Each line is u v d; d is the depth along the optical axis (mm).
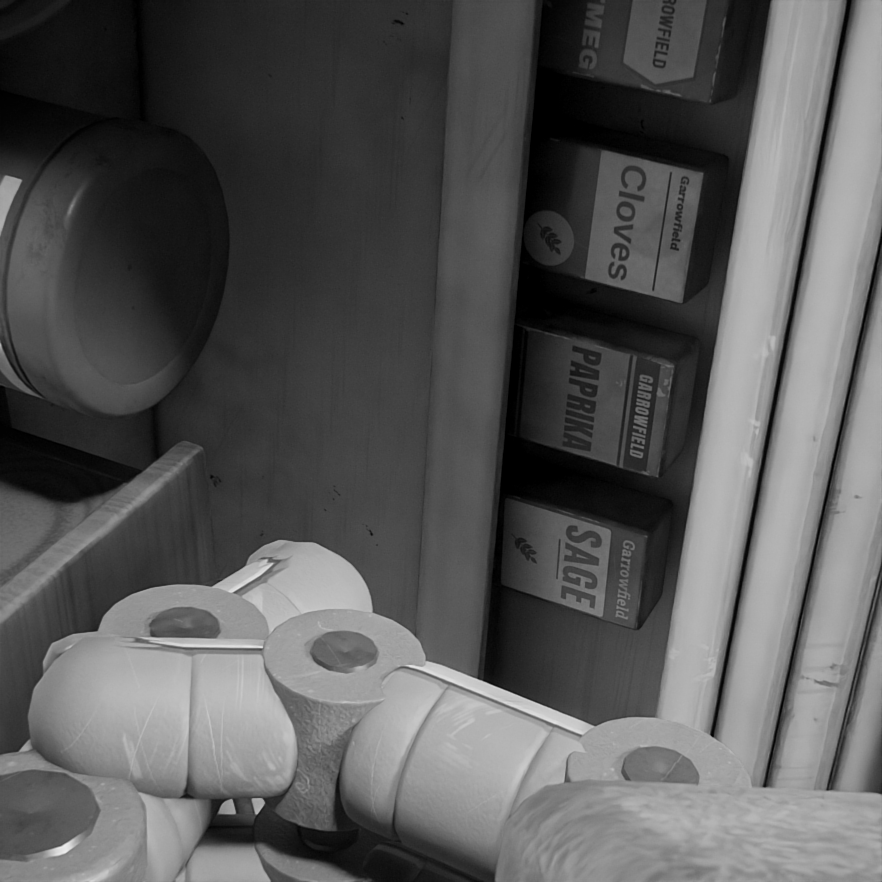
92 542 547
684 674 333
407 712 145
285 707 147
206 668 147
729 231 597
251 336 712
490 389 588
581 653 718
